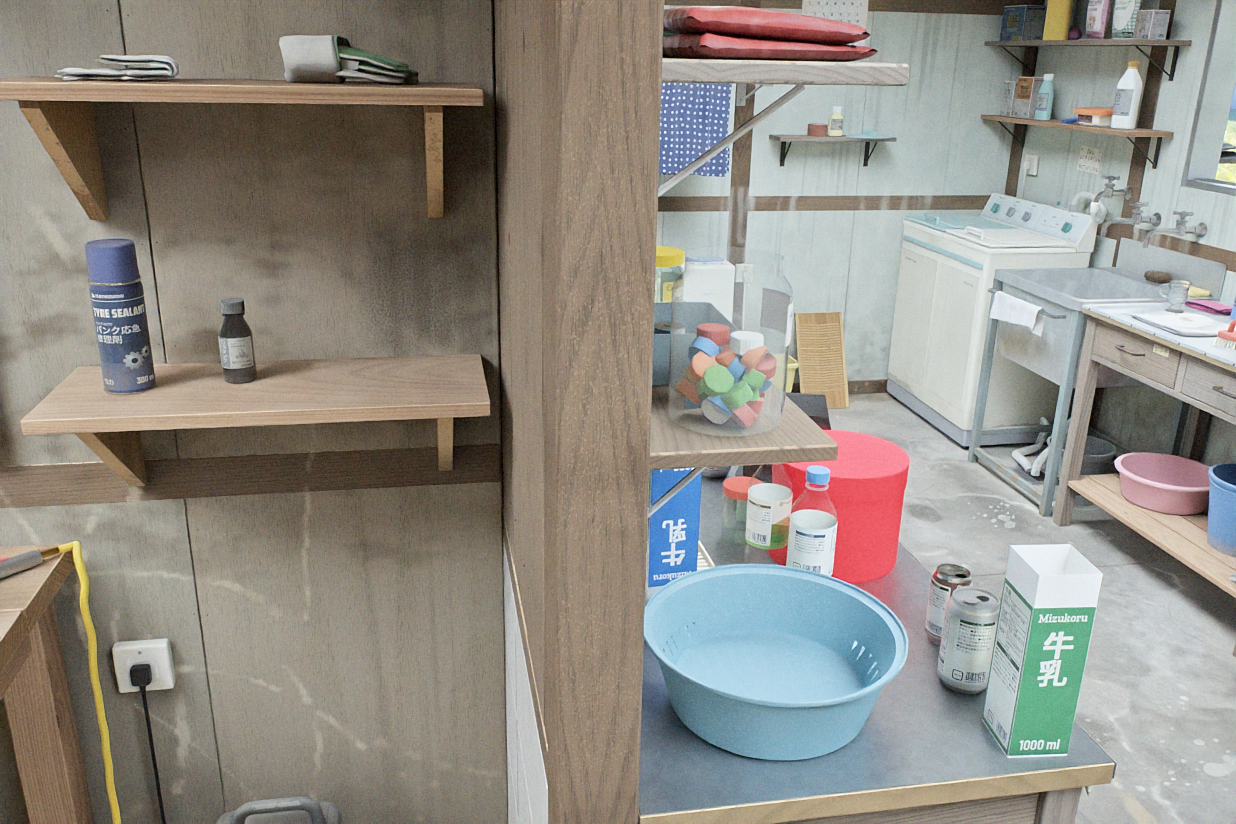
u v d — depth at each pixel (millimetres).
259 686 1720
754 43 855
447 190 1508
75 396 1364
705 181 4597
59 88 1160
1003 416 4337
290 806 1615
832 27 861
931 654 1364
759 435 987
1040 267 4137
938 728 1213
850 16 4468
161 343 1506
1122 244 4051
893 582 1550
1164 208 3837
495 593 1742
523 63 1068
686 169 975
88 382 1422
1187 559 3060
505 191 1376
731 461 955
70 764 1617
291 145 1449
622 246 847
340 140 1459
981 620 1238
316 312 1532
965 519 3720
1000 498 3904
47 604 1470
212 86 1188
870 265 4874
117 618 1634
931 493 3937
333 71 1275
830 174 4691
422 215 1514
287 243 1492
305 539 1648
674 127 4105
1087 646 1121
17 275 1440
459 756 1837
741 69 838
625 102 809
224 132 1428
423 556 1695
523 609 1382
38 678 1542
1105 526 3687
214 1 1372
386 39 1426
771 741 1126
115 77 1236
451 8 1428
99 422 1291
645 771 1130
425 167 1492
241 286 1500
